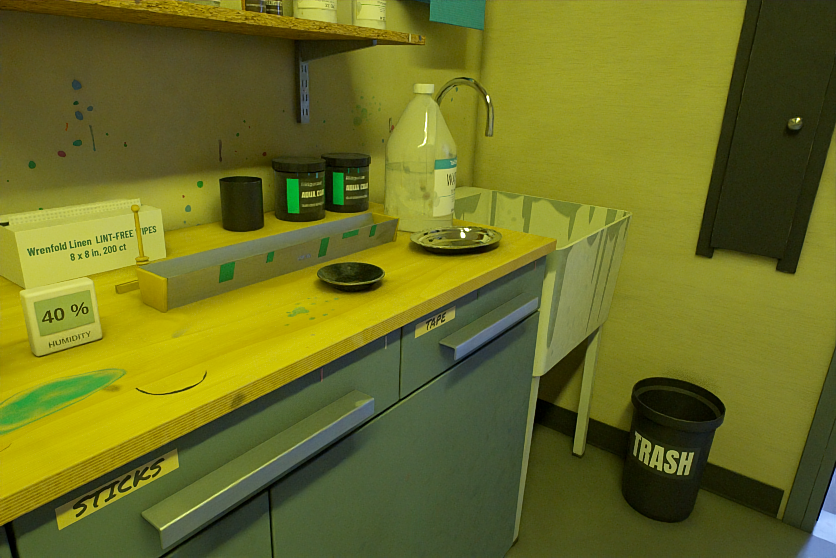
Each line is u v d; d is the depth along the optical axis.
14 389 0.565
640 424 1.649
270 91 1.270
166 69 1.071
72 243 0.854
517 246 1.133
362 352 0.765
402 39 1.200
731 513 1.724
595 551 1.563
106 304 0.777
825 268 1.488
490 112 1.572
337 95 1.435
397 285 0.893
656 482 1.642
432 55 1.708
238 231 1.159
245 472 0.602
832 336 1.516
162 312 0.759
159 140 1.091
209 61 1.137
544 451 1.981
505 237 1.196
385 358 0.811
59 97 0.938
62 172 0.967
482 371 1.082
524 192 1.951
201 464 0.587
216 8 0.851
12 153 0.903
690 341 1.740
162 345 0.668
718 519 1.698
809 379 1.572
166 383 0.587
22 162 0.917
